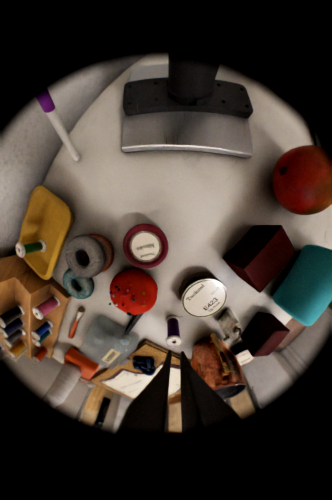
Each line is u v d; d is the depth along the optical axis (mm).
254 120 114
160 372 62
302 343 912
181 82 74
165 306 183
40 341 170
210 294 148
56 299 177
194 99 95
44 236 172
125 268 174
